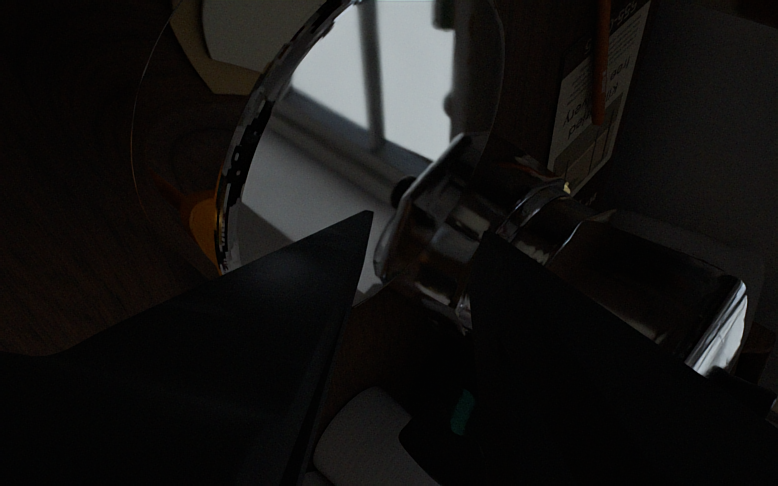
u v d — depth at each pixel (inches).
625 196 22.29
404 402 17.75
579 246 9.47
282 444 2.01
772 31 15.61
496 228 10.00
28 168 6.22
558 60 13.65
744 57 16.52
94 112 4.80
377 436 14.27
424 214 5.98
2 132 5.85
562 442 2.63
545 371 2.87
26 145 6.09
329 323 2.66
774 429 2.34
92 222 7.09
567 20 12.99
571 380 2.62
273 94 3.79
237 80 3.86
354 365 14.08
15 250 6.57
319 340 2.41
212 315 2.42
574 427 2.55
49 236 6.79
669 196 20.95
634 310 8.63
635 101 19.74
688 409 2.38
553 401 2.76
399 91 4.68
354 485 14.22
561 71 14.02
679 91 18.48
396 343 15.18
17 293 6.85
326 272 2.99
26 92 5.82
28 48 5.35
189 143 4.08
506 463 3.18
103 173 5.26
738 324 8.55
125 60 4.44
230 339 2.28
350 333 13.13
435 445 9.78
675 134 19.42
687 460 2.08
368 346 14.11
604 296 8.89
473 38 5.04
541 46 12.75
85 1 4.78
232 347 2.24
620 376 2.54
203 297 2.53
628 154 21.13
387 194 5.30
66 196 6.69
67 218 6.83
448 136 5.55
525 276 3.38
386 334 14.49
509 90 12.72
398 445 14.14
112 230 7.35
